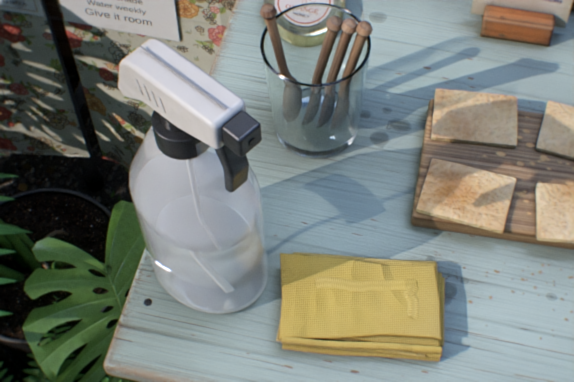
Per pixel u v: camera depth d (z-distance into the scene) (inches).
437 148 30.23
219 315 28.39
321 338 27.31
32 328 42.38
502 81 32.28
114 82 54.99
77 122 59.16
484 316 28.18
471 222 28.73
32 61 54.98
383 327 27.38
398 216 29.86
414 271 28.21
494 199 29.08
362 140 31.24
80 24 51.92
